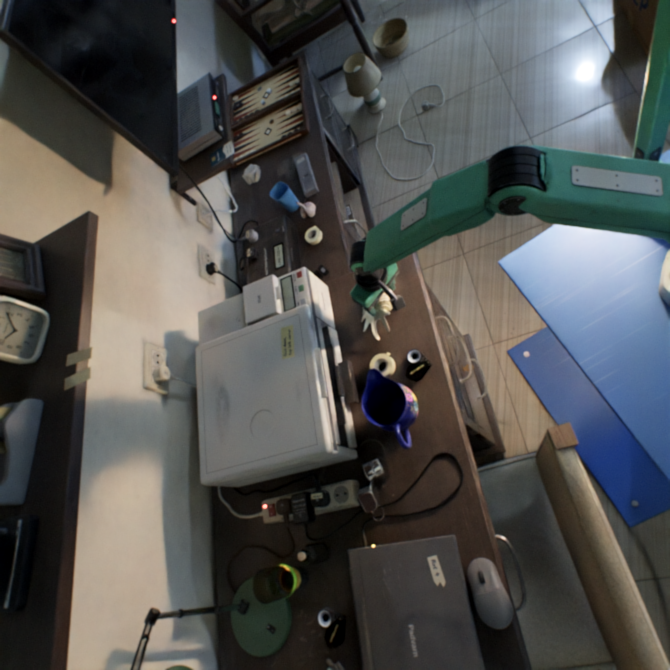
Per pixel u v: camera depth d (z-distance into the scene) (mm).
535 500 1093
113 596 881
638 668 615
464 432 962
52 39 907
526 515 1090
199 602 1060
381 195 2188
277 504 1020
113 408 1021
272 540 1069
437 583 868
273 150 1797
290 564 1032
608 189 592
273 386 1015
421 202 721
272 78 1936
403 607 881
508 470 1141
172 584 1010
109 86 1021
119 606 885
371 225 2039
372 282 944
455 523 910
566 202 586
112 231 1193
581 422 1514
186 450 1181
